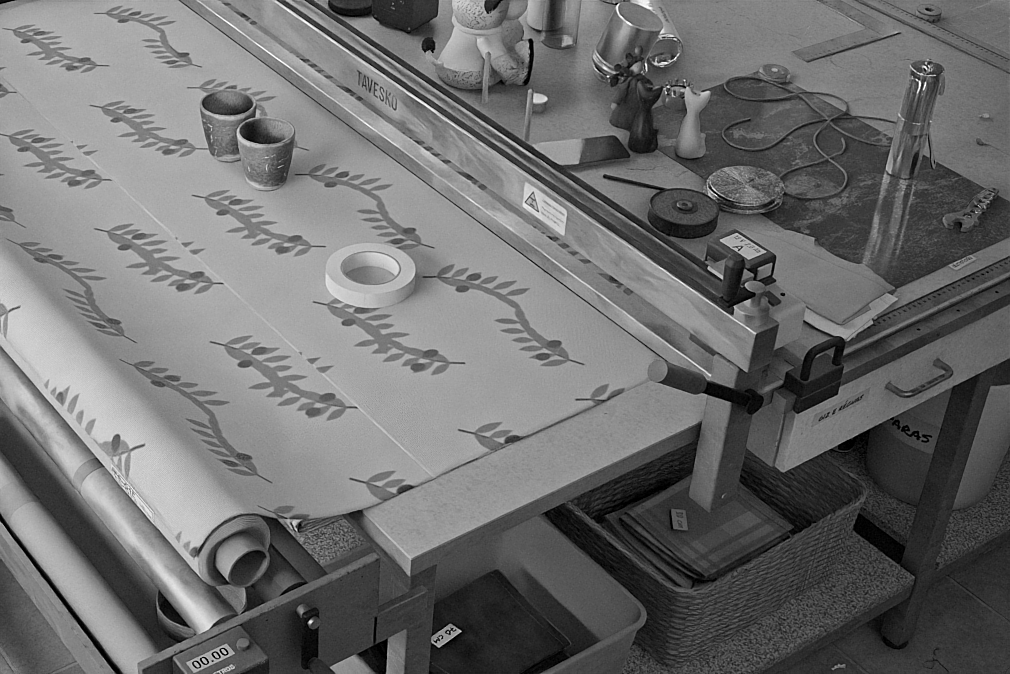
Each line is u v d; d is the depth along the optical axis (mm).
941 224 2508
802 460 2376
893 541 3240
